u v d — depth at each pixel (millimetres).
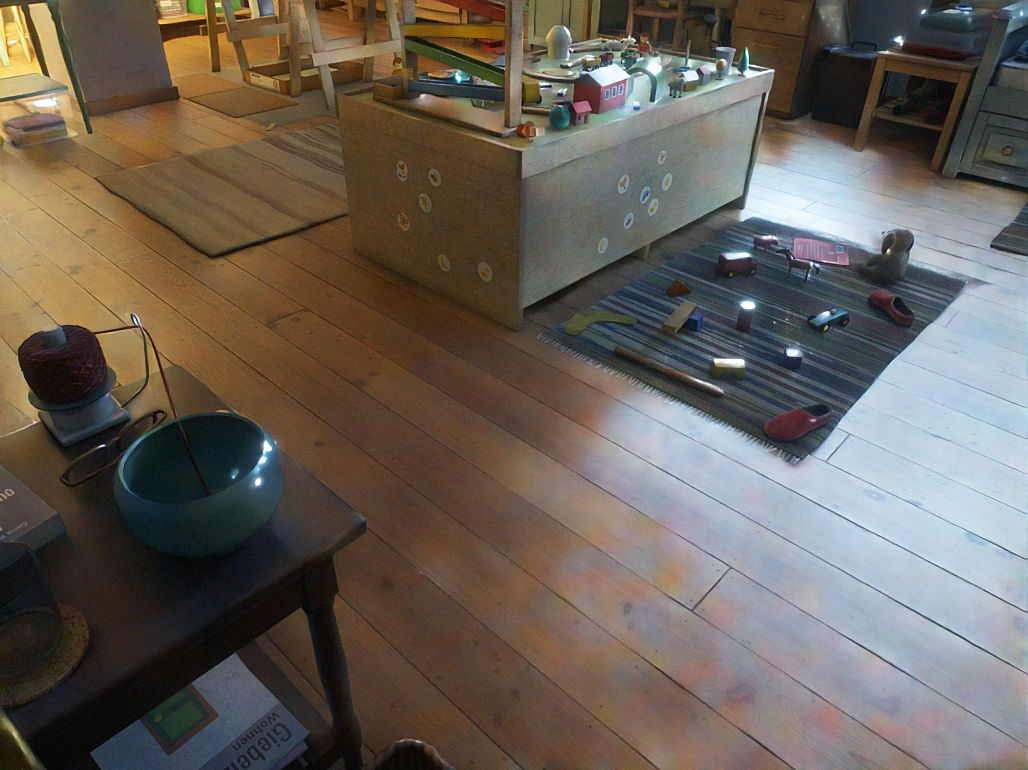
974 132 3151
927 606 1349
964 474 1649
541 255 2087
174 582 682
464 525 1507
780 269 2481
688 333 2128
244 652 1085
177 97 4233
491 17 1853
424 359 2011
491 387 1907
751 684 1216
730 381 1930
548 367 1986
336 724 954
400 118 2093
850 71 3784
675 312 2108
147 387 936
